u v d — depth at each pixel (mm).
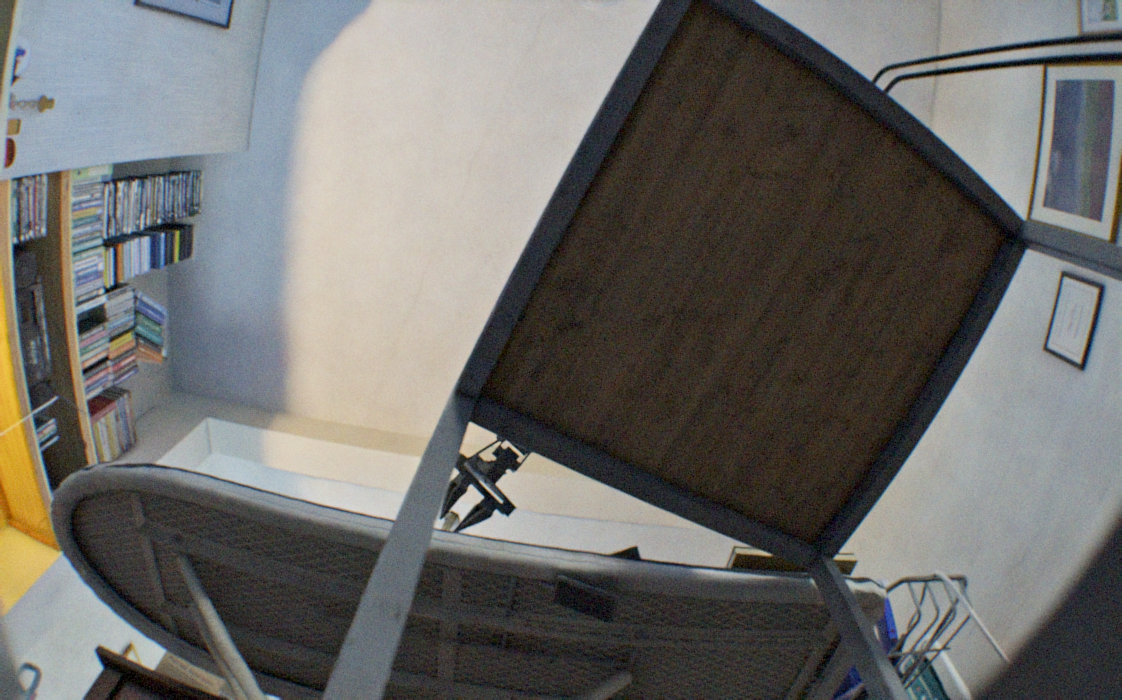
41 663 1440
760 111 496
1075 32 1231
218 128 2032
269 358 2637
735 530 602
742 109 496
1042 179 1517
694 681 731
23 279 1217
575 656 712
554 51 2233
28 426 1272
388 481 2601
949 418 2030
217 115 1997
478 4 2167
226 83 1995
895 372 573
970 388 1917
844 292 547
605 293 549
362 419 2727
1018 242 503
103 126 1324
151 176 1876
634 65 465
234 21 1900
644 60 463
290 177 2381
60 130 1131
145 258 1908
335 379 2667
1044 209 1515
